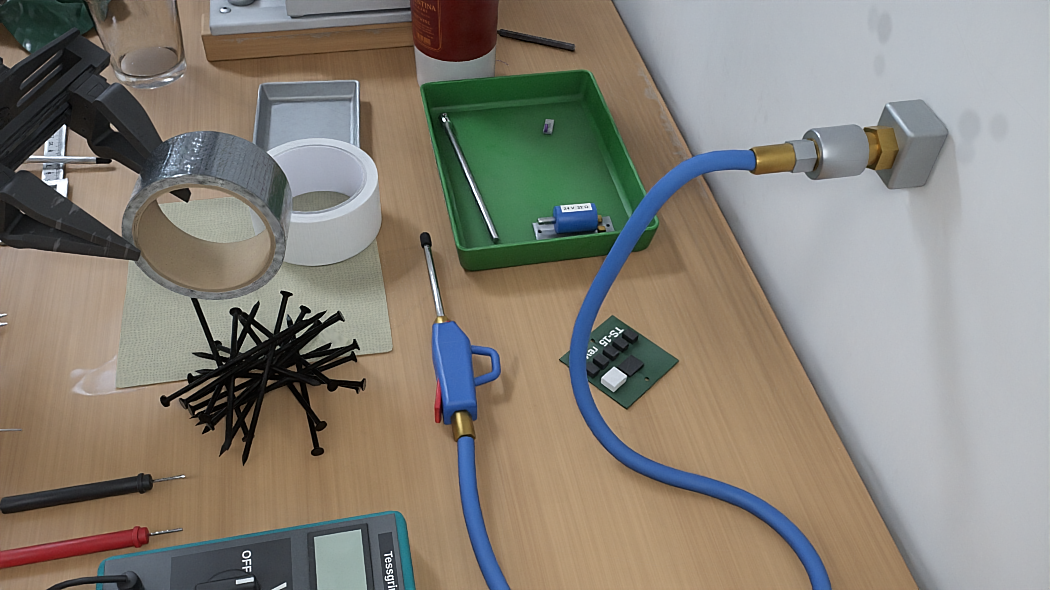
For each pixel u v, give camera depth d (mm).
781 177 726
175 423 628
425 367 669
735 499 596
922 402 578
